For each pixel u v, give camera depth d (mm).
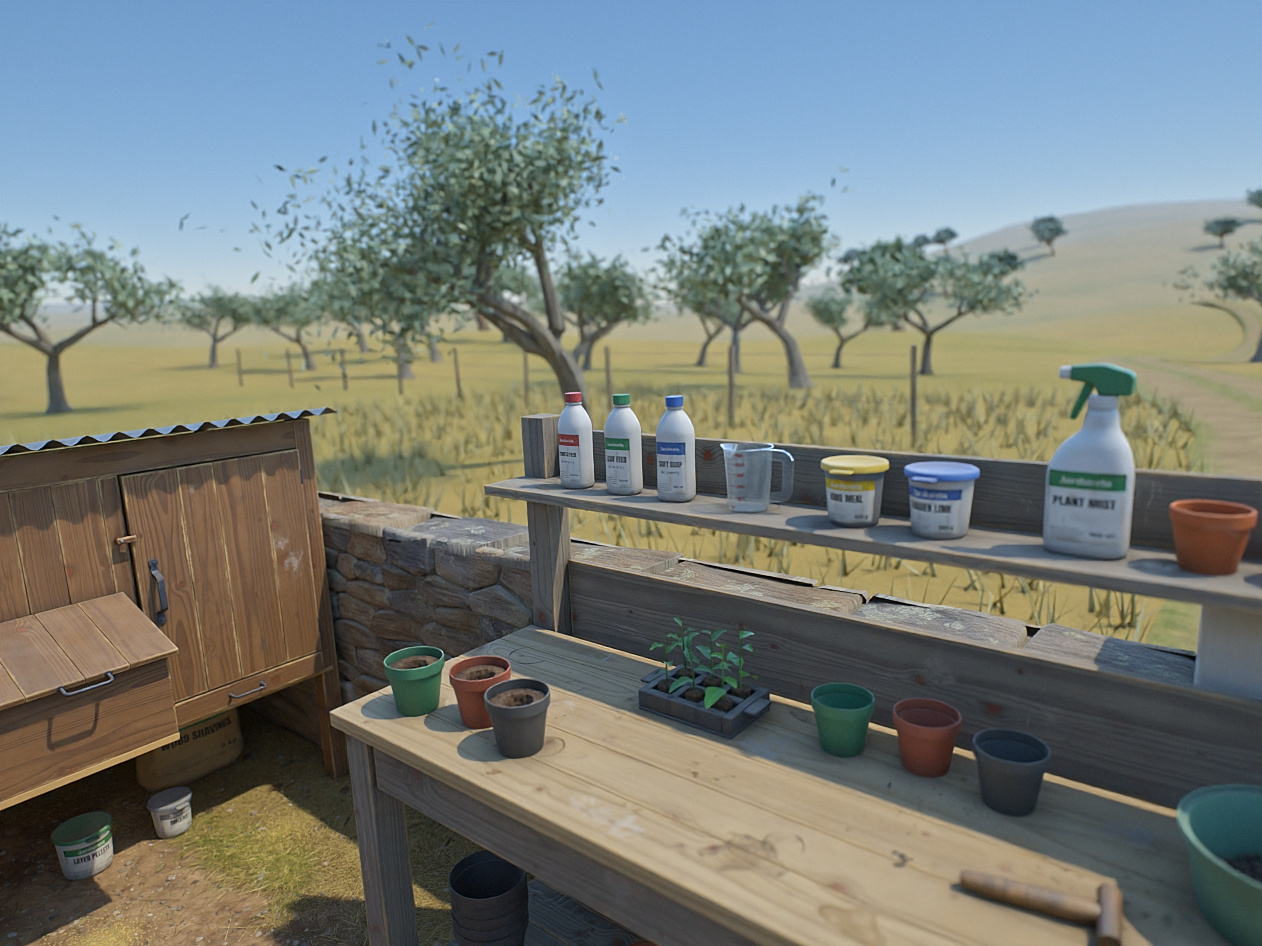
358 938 2148
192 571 2431
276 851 2518
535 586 1931
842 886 1024
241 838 2588
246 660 2585
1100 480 1089
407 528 2663
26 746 1901
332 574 2862
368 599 2737
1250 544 1088
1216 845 1010
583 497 1635
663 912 1120
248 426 2543
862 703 1359
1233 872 868
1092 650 1464
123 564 2302
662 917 1123
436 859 2455
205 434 2444
